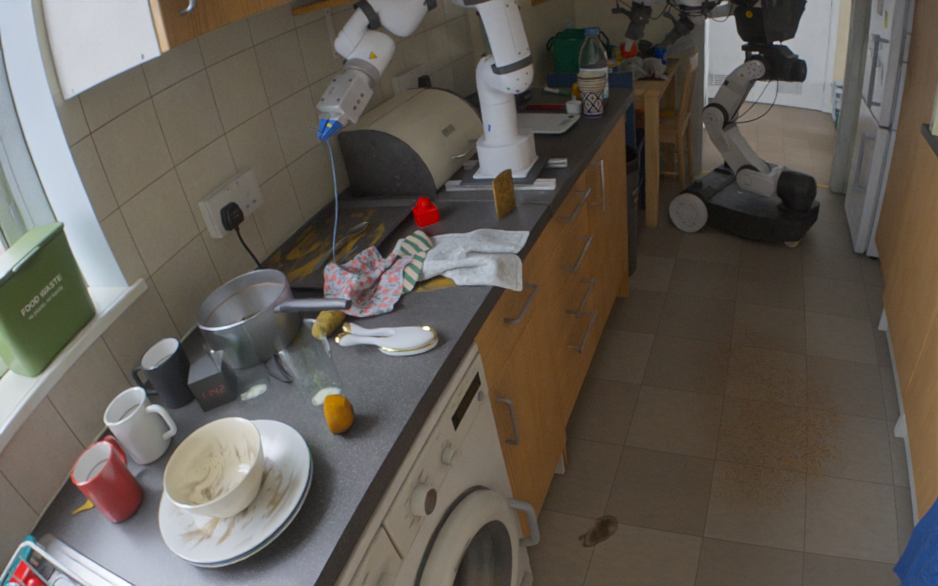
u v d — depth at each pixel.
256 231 1.157
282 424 0.776
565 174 1.364
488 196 1.303
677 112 3.038
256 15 0.956
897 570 1.416
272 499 0.703
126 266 0.837
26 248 0.635
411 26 0.985
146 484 0.749
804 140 3.918
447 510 1.030
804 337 2.315
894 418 1.980
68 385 0.751
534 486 1.533
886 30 1.990
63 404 0.745
